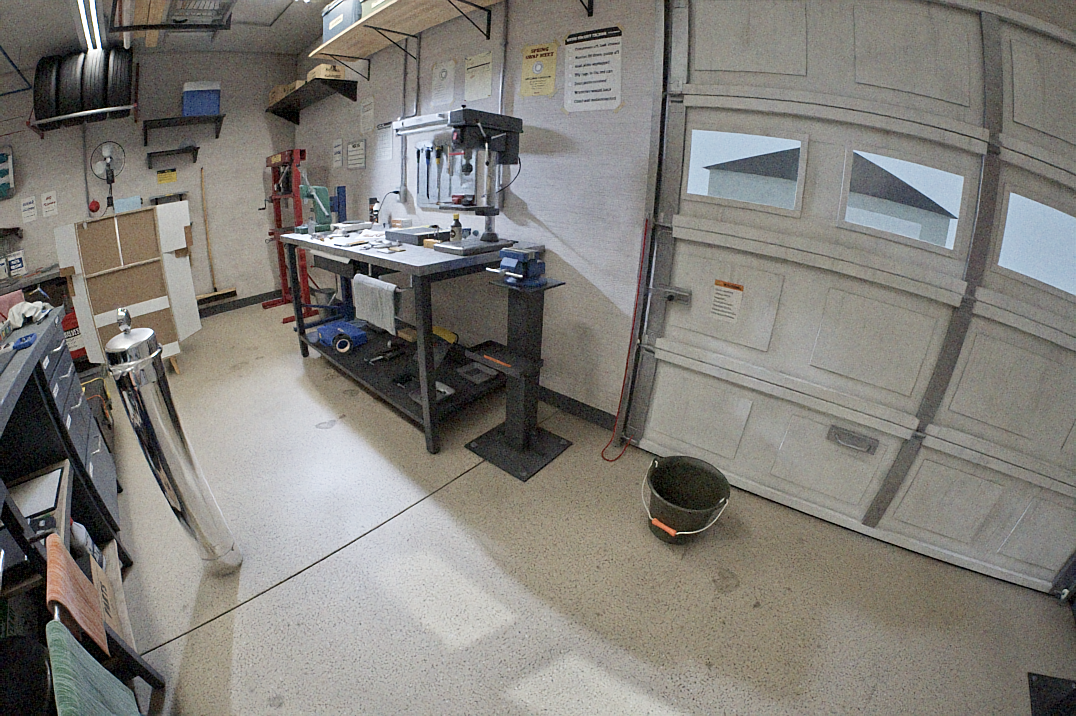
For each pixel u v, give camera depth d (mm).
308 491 1513
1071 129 415
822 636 895
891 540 1173
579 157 1767
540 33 1669
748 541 1342
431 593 1144
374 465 1725
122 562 893
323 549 1248
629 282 1795
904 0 692
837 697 683
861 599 985
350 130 2914
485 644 987
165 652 698
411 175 2554
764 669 840
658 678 871
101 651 490
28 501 528
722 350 1572
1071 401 600
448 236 1998
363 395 2294
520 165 1832
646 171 1590
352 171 3028
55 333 845
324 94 2933
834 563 1167
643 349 1777
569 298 2030
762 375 1453
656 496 1304
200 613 872
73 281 1768
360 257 1717
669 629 1026
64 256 1652
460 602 1123
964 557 938
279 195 3321
